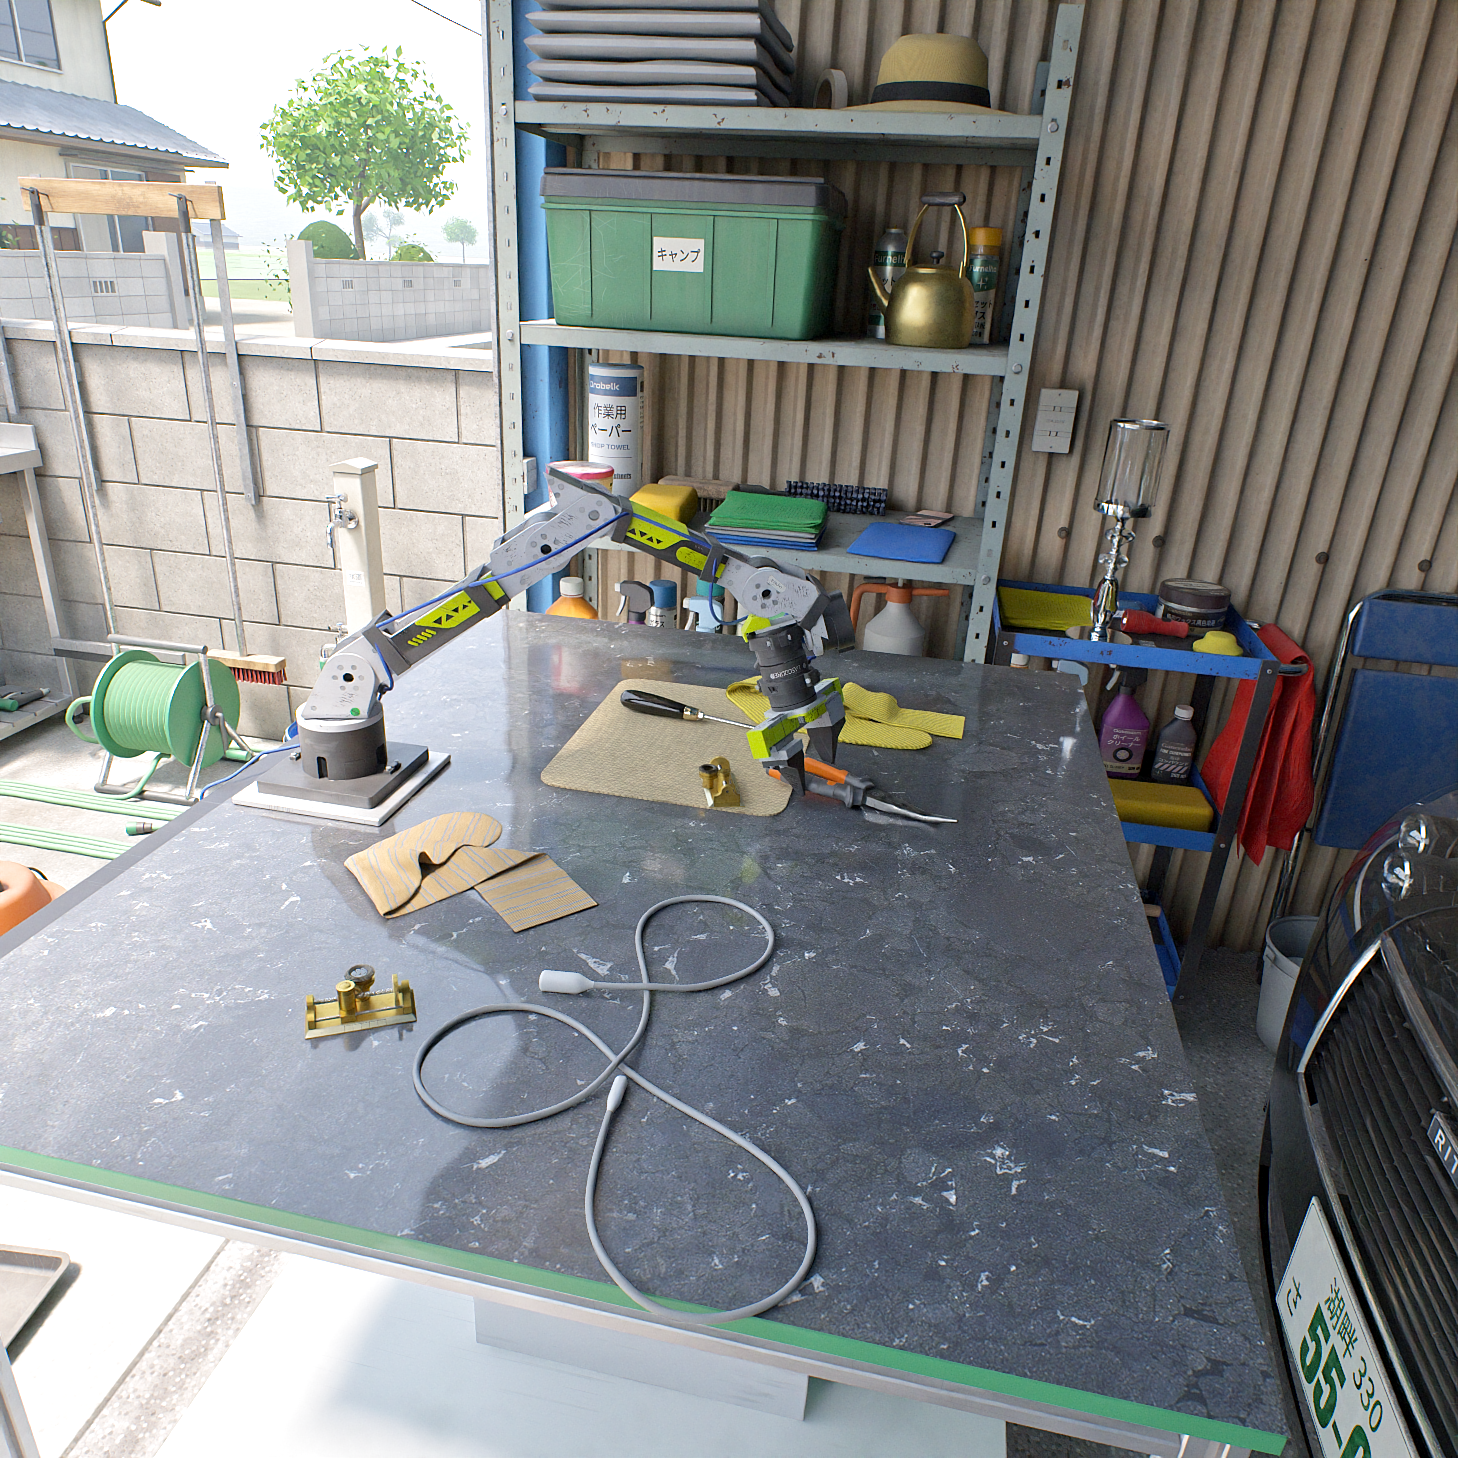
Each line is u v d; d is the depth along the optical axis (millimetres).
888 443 2224
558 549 1050
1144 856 2464
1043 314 2089
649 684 1574
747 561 1220
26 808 2857
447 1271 700
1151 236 1986
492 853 1091
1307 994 1412
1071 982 956
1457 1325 943
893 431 2213
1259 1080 2103
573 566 2469
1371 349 1989
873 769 1348
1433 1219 1005
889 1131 779
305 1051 826
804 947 986
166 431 2987
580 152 2115
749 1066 835
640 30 1658
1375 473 2064
